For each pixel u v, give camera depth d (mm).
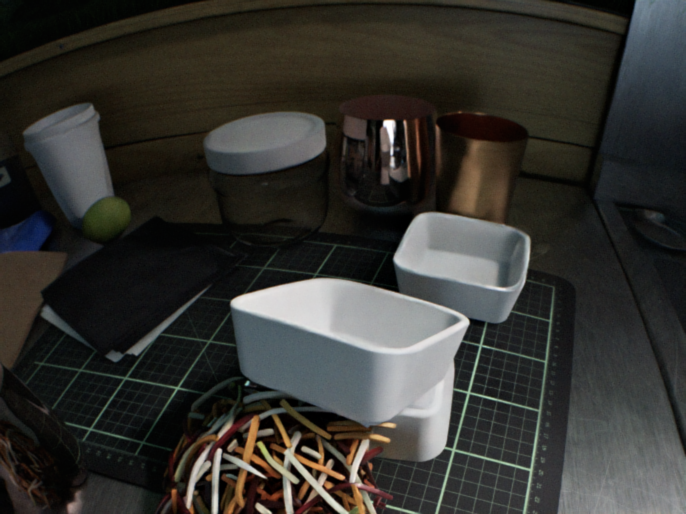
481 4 337
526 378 336
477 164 328
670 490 296
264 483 233
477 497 290
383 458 303
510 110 450
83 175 411
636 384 340
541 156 496
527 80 413
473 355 346
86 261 397
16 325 376
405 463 301
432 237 392
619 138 436
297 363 213
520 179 503
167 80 429
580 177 510
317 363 207
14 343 369
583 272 408
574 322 367
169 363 347
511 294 328
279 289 247
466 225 376
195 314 374
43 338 372
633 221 476
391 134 350
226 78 433
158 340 361
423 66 416
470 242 386
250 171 329
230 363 345
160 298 374
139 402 329
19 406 209
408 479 296
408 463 301
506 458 303
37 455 221
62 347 364
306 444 245
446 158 338
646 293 398
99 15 332
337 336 195
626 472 302
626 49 342
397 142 356
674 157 438
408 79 432
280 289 247
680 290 480
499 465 301
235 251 403
